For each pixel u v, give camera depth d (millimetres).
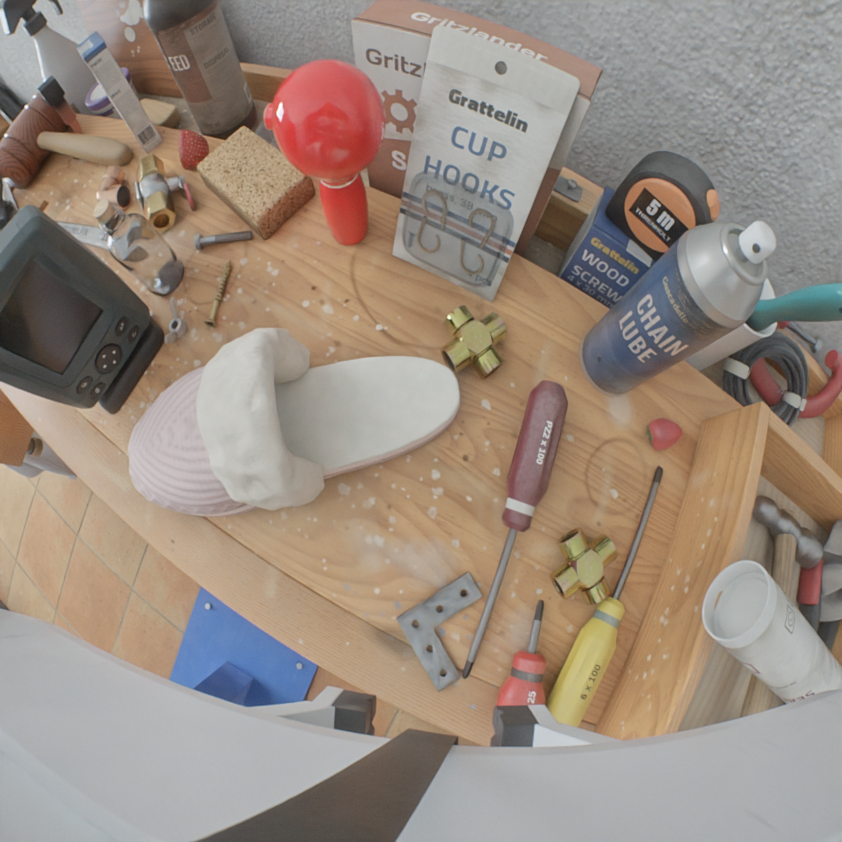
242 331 286
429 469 273
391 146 265
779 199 229
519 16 229
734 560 197
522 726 78
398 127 244
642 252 243
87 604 1018
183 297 290
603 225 245
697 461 273
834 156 161
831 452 319
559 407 251
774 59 142
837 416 321
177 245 298
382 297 293
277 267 296
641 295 198
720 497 229
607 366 255
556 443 252
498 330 270
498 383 285
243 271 294
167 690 50
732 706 238
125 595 1034
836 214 194
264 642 1025
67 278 174
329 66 161
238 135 287
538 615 251
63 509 1066
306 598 256
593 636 235
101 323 219
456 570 262
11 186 318
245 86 329
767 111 178
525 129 189
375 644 252
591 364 273
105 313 218
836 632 226
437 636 253
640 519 266
